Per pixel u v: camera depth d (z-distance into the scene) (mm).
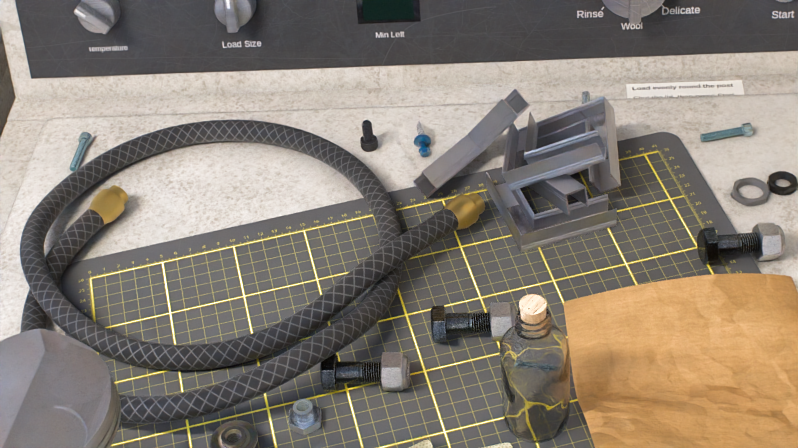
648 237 941
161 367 884
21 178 1089
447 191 992
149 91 1150
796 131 1010
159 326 921
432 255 947
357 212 984
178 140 1048
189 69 1136
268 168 1031
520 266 932
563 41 1100
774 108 1031
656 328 860
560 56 1106
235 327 914
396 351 887
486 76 1121
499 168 1005
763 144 1003
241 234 978
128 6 1114
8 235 1003
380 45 1114
